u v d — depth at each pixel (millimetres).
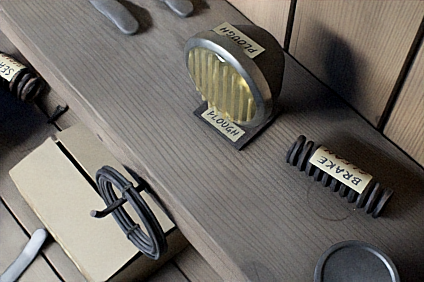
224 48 594
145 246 771
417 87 620
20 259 1086
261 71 601
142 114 719
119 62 757
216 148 696
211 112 714
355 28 642
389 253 634
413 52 602
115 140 719
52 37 777
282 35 757
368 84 678
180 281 1075
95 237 994
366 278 581
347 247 596
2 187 1166
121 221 797
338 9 646
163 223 1006
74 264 1086
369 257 591
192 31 782
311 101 729
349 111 722
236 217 653
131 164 725
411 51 599
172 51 766
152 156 690
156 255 745
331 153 657
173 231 1015
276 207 659
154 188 704
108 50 766
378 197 657
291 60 759
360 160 689
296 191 669
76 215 1014
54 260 1093
